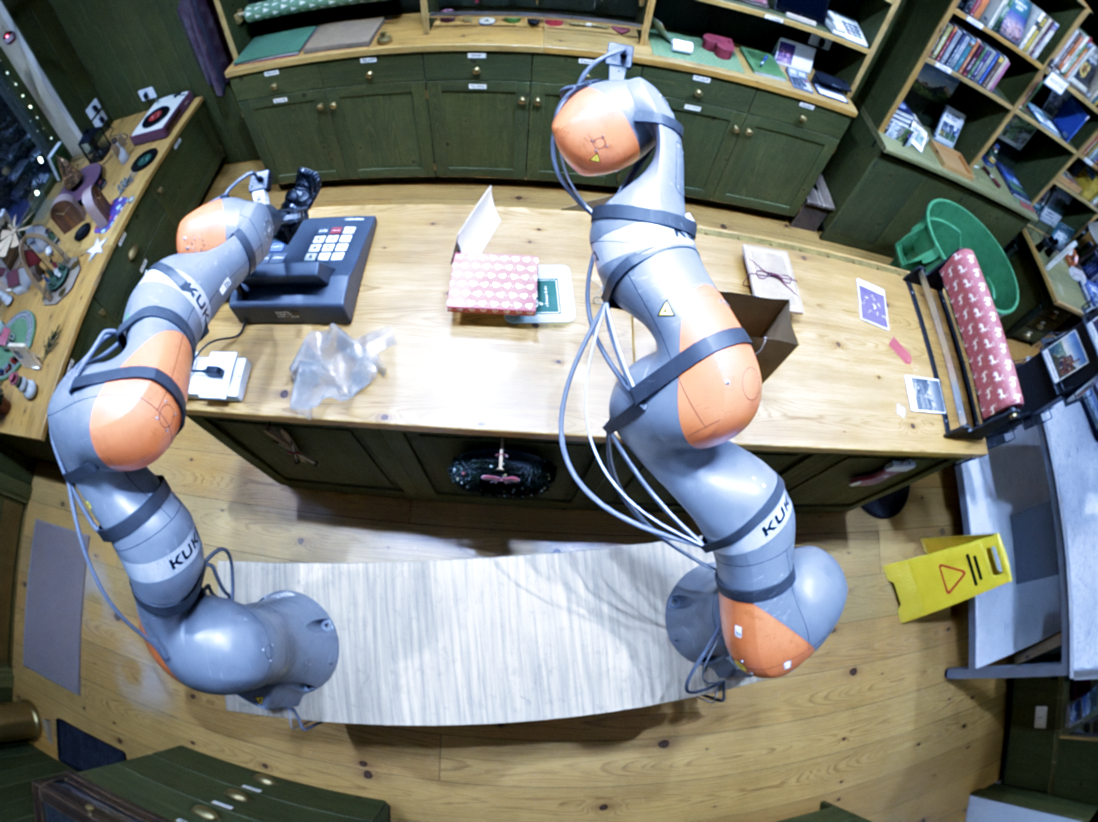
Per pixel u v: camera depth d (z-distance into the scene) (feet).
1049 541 4.901
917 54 4.683
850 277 4.397
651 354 2.219
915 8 4.355
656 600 3.665
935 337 4.239
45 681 4.872
